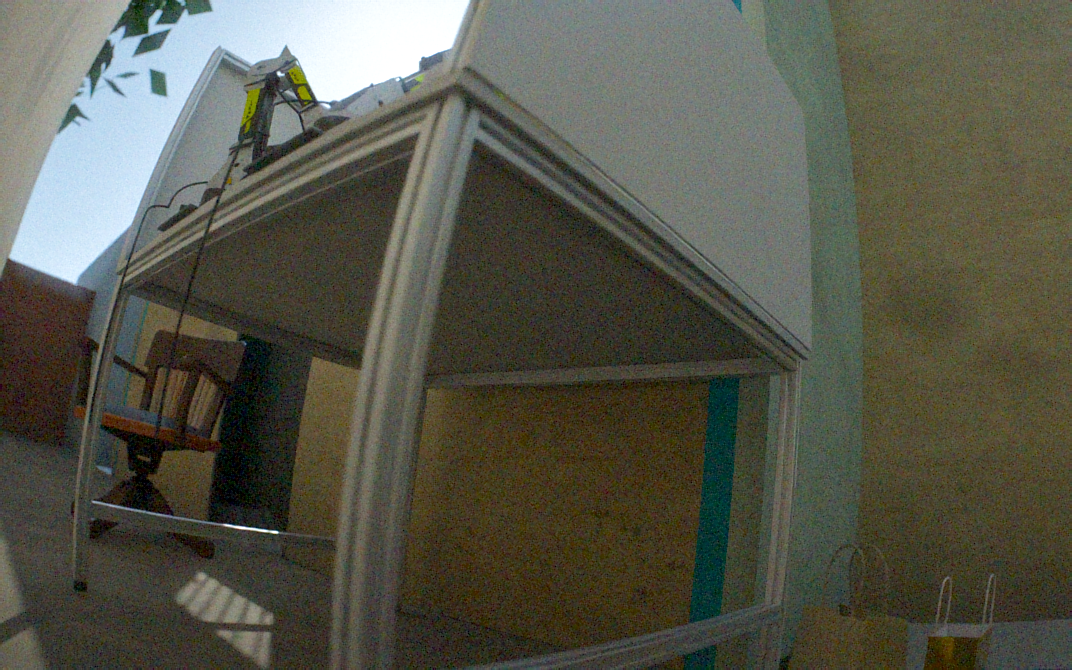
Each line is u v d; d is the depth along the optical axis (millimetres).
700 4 1026
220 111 1359
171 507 3060
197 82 1270
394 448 468
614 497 1590
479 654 1334
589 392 1727
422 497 1937
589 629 1504
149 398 2120
